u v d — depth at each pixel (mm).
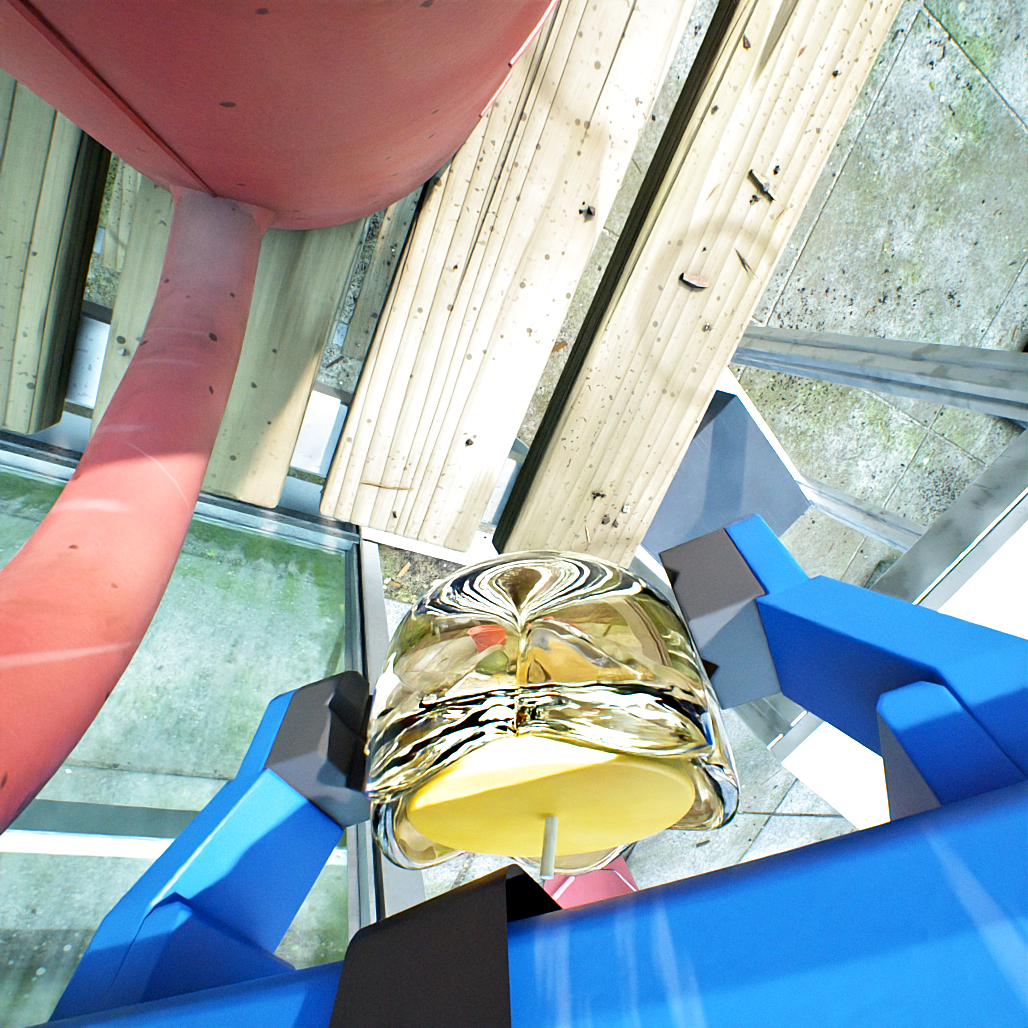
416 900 402
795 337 664
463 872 1450
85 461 68
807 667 60
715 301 167
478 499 169
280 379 140
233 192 88
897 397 1239
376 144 75
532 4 62
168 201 119
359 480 156
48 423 134
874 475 1313
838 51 148
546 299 152
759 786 1696
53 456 702
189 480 74
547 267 149
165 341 83
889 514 874
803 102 151
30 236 114
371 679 560
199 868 66
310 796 78
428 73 59
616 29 131
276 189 86
